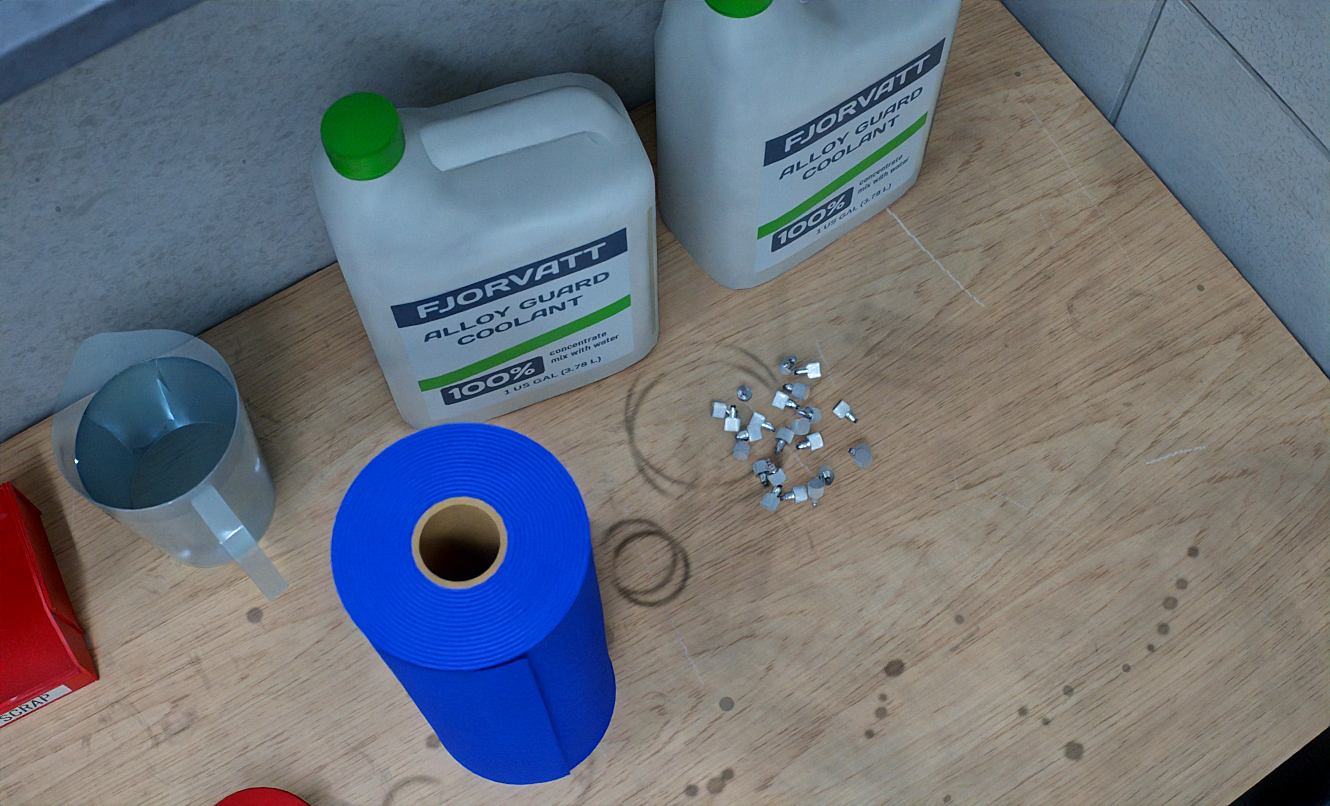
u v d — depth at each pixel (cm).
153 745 89.7
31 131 79.3
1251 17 95.6
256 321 103.0
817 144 90.9
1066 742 89.8
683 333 102.4
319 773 89.1
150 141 85.7
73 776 88.7
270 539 95.8
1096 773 88.9
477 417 98.0
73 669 88.8
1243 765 88.9
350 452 98.6
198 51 82.1
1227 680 91.4
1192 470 97.8
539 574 65.7
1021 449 98.5
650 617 93.6
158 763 89.2
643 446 98.7
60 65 45.6
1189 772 88.8
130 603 93.8
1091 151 109.2
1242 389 100.4
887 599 94.0
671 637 93.0
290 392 100.5
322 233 103.3
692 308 103.3
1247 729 89.9
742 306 103.4
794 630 93.2
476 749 80.4
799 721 90.6
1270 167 101.8
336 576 65.6
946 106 110.9
